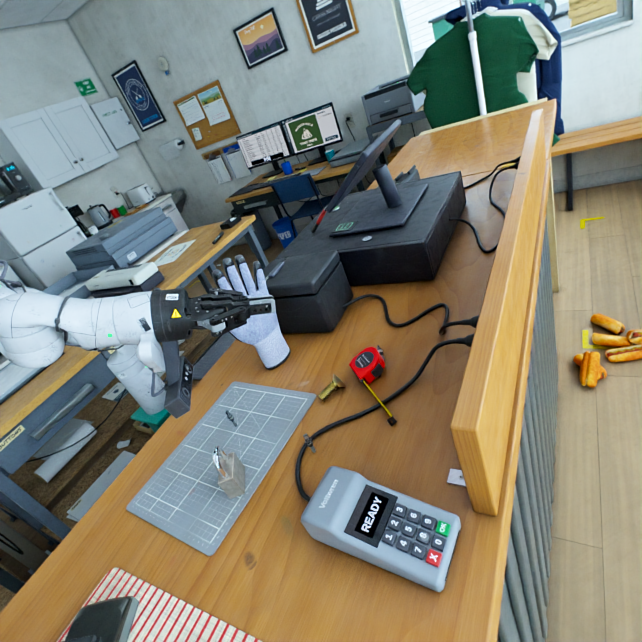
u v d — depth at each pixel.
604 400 1.624
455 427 0.392
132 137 4.591
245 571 0.510
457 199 1.081
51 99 4.026
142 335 0.558
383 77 3.226
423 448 0.563
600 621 1.101
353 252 0.942
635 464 1.390
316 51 3.304
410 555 0.430
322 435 0.650
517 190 0.767
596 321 1.929
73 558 0.627
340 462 0.594
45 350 0.550
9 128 3.467
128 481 0.726
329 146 3.781
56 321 0.523
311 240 1.091
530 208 0.807
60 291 2.611
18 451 1.419
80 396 1.566
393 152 3.277
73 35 4.212
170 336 0.573
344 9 3.046
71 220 3.554
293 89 3.595
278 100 3.717
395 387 0.678
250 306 0.599
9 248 3.244
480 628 0.381
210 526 0.582
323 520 0.470
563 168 3.079
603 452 1.462
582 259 2.403
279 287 0.852
